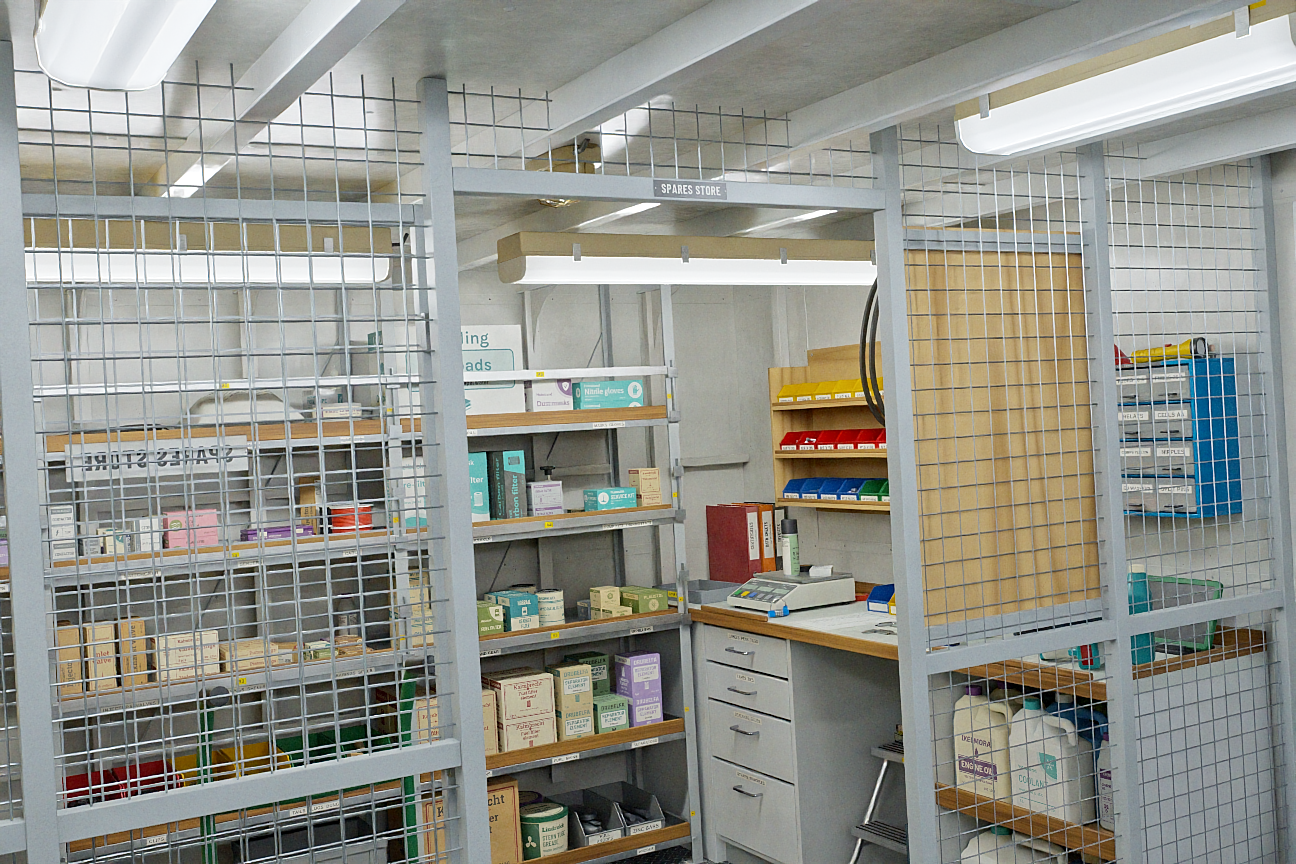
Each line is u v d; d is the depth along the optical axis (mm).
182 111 2204
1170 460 2973
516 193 2152
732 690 4278
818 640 3871
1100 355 2850
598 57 2020
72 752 3937
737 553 4882
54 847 1778
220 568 3728
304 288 1990
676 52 1864
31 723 1768
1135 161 2992
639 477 4463
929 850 2560
